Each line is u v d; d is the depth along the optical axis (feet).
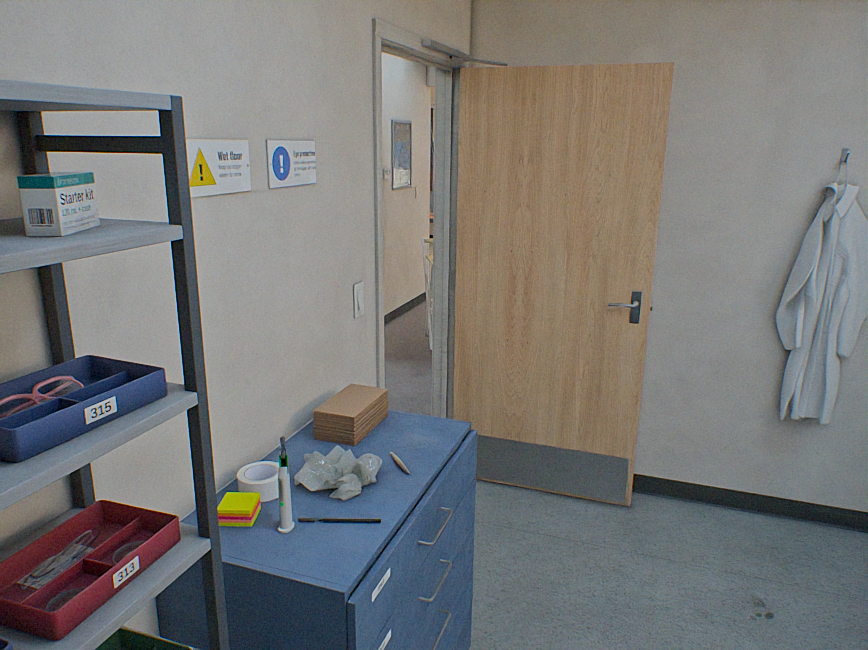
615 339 10.049
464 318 10.802
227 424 5.325
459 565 6.457
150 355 4.439
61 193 2.773
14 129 3.375
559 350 10.391
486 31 10.130
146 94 2.886
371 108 7.214
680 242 9.934
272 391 5.905
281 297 5.891
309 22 5.875
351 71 6.701
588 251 9.861
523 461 11.074
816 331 9.391
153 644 3.892
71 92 2.533
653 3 9.278
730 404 10.269
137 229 3.021
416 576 5.214
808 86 8.901
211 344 5.034
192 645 4.710
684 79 9.381
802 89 8.932
